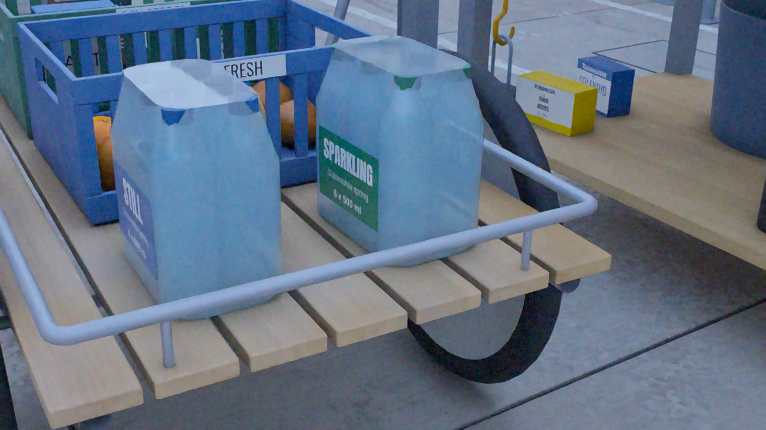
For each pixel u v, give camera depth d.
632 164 1.759
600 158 1.785
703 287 1.788
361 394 1.456
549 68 3.146
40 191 1.210
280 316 0.931
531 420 1.404
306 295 0.969
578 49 3.378
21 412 1.400
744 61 1.768
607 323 1.662
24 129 1.371
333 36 2.598
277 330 0.907
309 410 1.417
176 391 0.840
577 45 3.430
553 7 4.007
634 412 1.427
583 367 1.535
